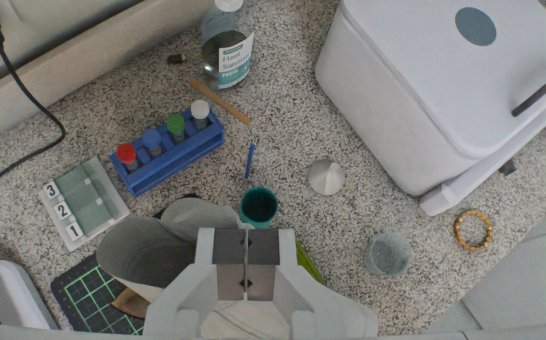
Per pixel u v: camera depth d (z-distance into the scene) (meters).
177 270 0.255
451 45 0.542
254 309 0.180
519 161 0.742
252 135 0.694
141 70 0.704
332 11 0.785
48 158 0.642
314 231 0.661
